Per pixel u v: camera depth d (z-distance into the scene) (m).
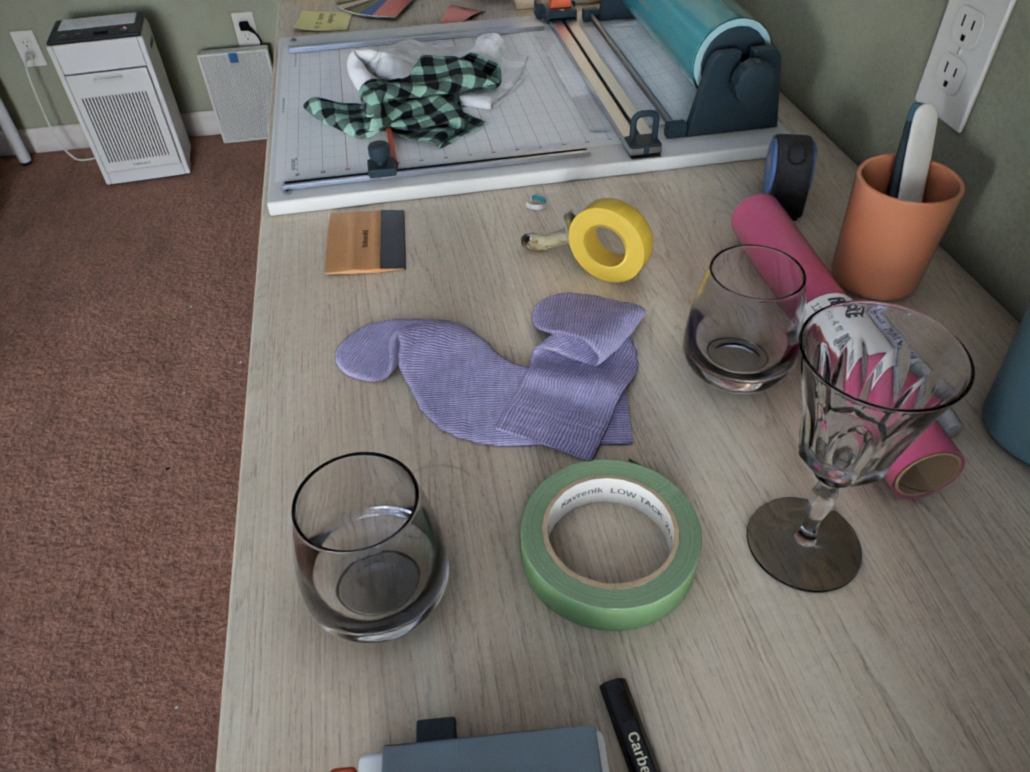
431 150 0.813
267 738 0.398
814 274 0.596
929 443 0.472
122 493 1.652
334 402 0.571
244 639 0.438
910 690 0.410
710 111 0.808
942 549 0.472
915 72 0.704
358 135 0.823
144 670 1.368
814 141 0.721
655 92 0.904
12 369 1.940
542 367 0.584
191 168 2.658
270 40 2.663
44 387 1.891
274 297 0.663
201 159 2.702
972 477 0.511
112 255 2.291
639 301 0.651
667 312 0.640
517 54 0.993
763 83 0.764
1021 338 0.489
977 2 0.615
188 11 2.552
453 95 0.875
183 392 1.869
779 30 0.927
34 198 2.532
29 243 2.344
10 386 1.895
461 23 1.076
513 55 0.985
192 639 1.409
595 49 0.972
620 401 0.562
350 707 0.409
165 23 2.563
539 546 0.450
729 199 0.764
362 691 0.415
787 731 0.396
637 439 0.540
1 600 1.473
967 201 0.665
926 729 0.396
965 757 0.386
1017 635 0.432
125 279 2.204
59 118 2.705
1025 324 0.485
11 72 2.575
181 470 1.695
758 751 0.389
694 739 0.394
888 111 0.750
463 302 0.654
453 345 0.606
